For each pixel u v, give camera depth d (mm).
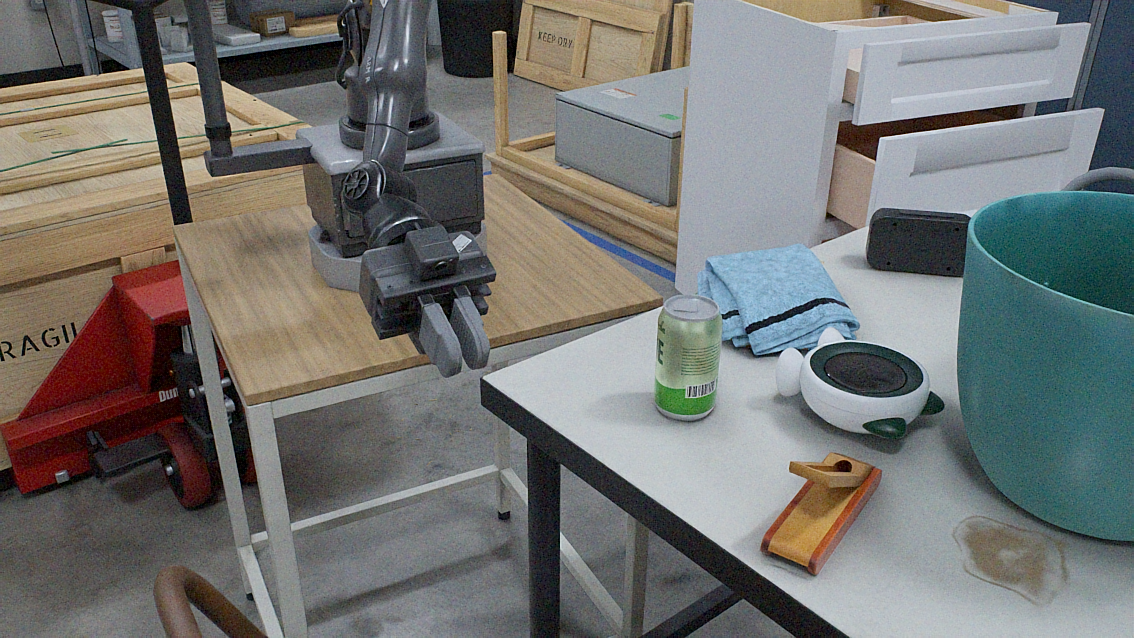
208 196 2071
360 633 1748
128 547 1942
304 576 1875
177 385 1967
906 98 2120
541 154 3769
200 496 1991
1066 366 766
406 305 768
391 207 803
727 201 2625
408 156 1236
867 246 1350
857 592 804
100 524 2002
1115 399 752
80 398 2037
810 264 1215
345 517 1832
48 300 1961
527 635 1748
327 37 4974
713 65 2565
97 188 2069
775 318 1141
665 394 1009
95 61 4934
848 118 2204
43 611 1788
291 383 1082
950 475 945
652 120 3285
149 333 1878
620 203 3273
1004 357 814
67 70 4964
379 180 815
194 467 1960
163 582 742
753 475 942
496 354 1196
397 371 1141
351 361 1125
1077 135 2242
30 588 1839
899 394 961
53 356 2009
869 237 1339
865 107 2081
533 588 1224
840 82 2151
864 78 2047
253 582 1670
